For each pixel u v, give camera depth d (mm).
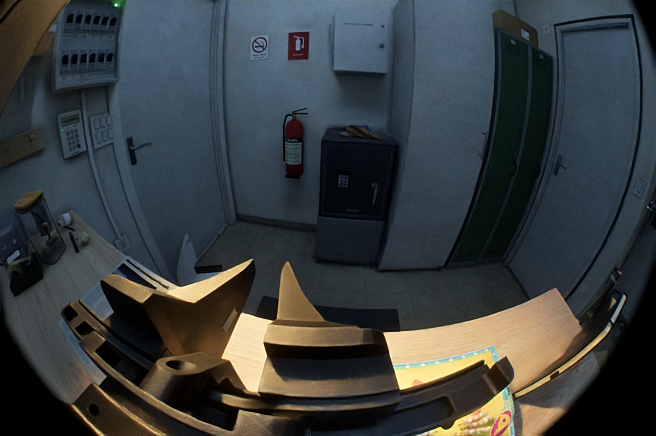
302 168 1556
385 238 1295
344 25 1146
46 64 188
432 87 902
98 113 516
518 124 872
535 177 939
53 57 203
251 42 1394
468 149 964
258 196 1824
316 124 1540
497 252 1179
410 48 920
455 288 1083
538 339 101
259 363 182
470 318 805
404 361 178
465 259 1236
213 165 1615
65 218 280
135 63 708
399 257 1258
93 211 498
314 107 1501
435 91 905
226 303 73
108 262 266
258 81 1493
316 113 1514
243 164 1742
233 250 1523
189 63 1149
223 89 1550
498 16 763
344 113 1484
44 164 253
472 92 864
